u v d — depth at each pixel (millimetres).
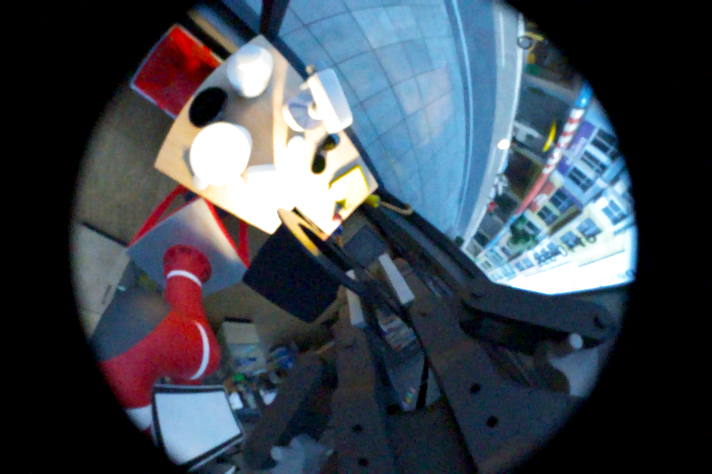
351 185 463
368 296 52
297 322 2923
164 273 201
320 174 393
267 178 258
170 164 126
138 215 303
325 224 529
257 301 1748
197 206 252
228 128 116
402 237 1212
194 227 273
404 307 51
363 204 1570
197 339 133
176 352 74
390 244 2751
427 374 2540
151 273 192
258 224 379
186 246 271
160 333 60
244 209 325
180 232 243
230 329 1439
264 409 3026
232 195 282
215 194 249
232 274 458
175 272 219
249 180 237
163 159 107
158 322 65
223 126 109
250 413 3303
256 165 276
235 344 1324
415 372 3198
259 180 250
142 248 146
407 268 69
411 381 2743
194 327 145
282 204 387
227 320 1517
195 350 114
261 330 2351
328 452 778
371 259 2708
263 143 251
